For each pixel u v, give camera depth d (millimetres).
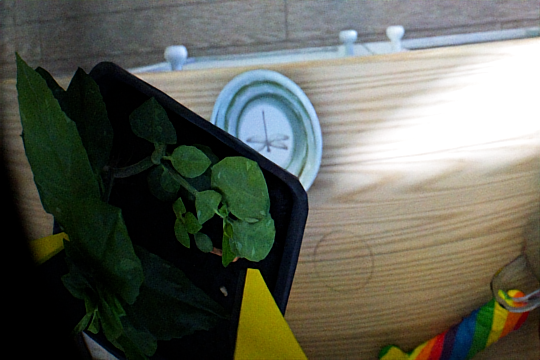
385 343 350
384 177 356
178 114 117
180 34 998
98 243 51
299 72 339
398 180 360
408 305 358
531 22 1292
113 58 926
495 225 384
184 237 116
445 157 372
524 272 392
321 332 333
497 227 385
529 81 397
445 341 345
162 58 979
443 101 373
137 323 60
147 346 94
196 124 119
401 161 361
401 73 363
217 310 70
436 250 367
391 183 358
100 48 911
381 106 358
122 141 114
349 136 349
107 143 85
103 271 53
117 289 53
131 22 949
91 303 50
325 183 342
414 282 361
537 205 397
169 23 988
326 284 337
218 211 105
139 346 93
